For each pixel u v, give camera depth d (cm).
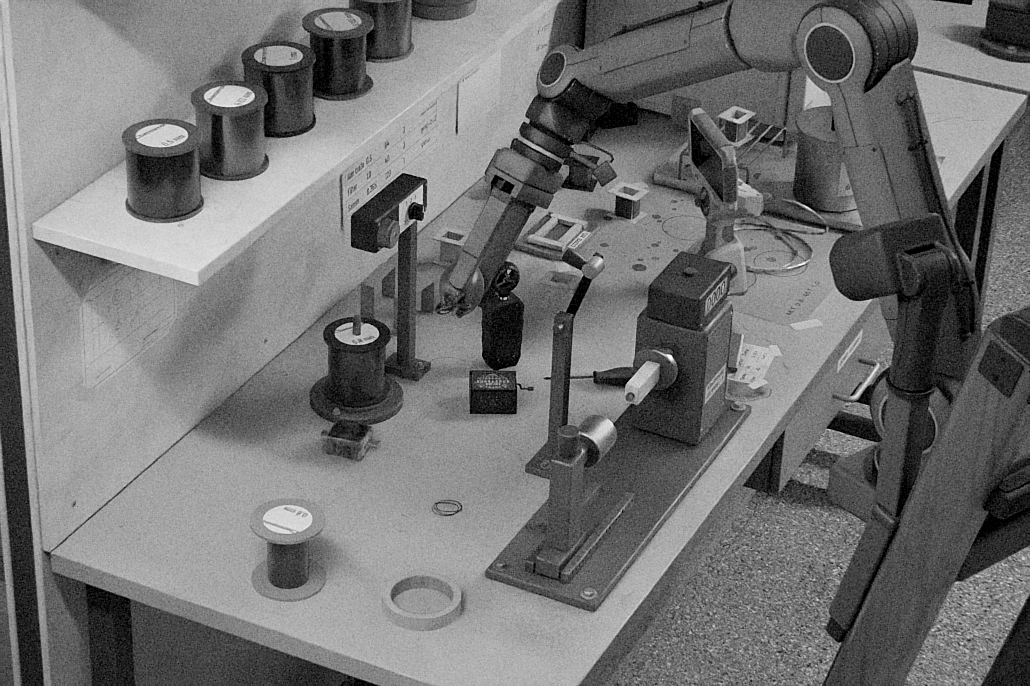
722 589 455.1
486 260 301.6
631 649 406.4
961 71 441.3
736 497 445.9
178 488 319.1
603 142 411.3
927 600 257.0
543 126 293.4
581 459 298.6
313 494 319.0
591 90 293.0
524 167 290.7
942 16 462.7
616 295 366.8
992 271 564.4
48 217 284.9
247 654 367.4
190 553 306.8
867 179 265.9
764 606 451.1
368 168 359.5
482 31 335.3
